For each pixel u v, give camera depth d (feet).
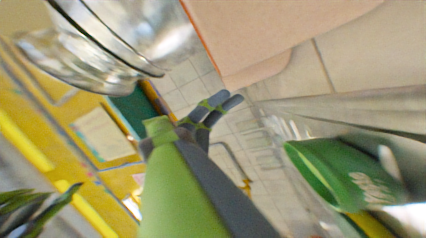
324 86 0.306
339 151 0.332
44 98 3.157
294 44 0.169
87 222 5.965
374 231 0.382
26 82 3.137
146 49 0.440
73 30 0.369
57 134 3.452
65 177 4.697
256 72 0.386
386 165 0.266
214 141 2.039
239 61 0.165
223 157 2.103
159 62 0.526
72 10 0.333
